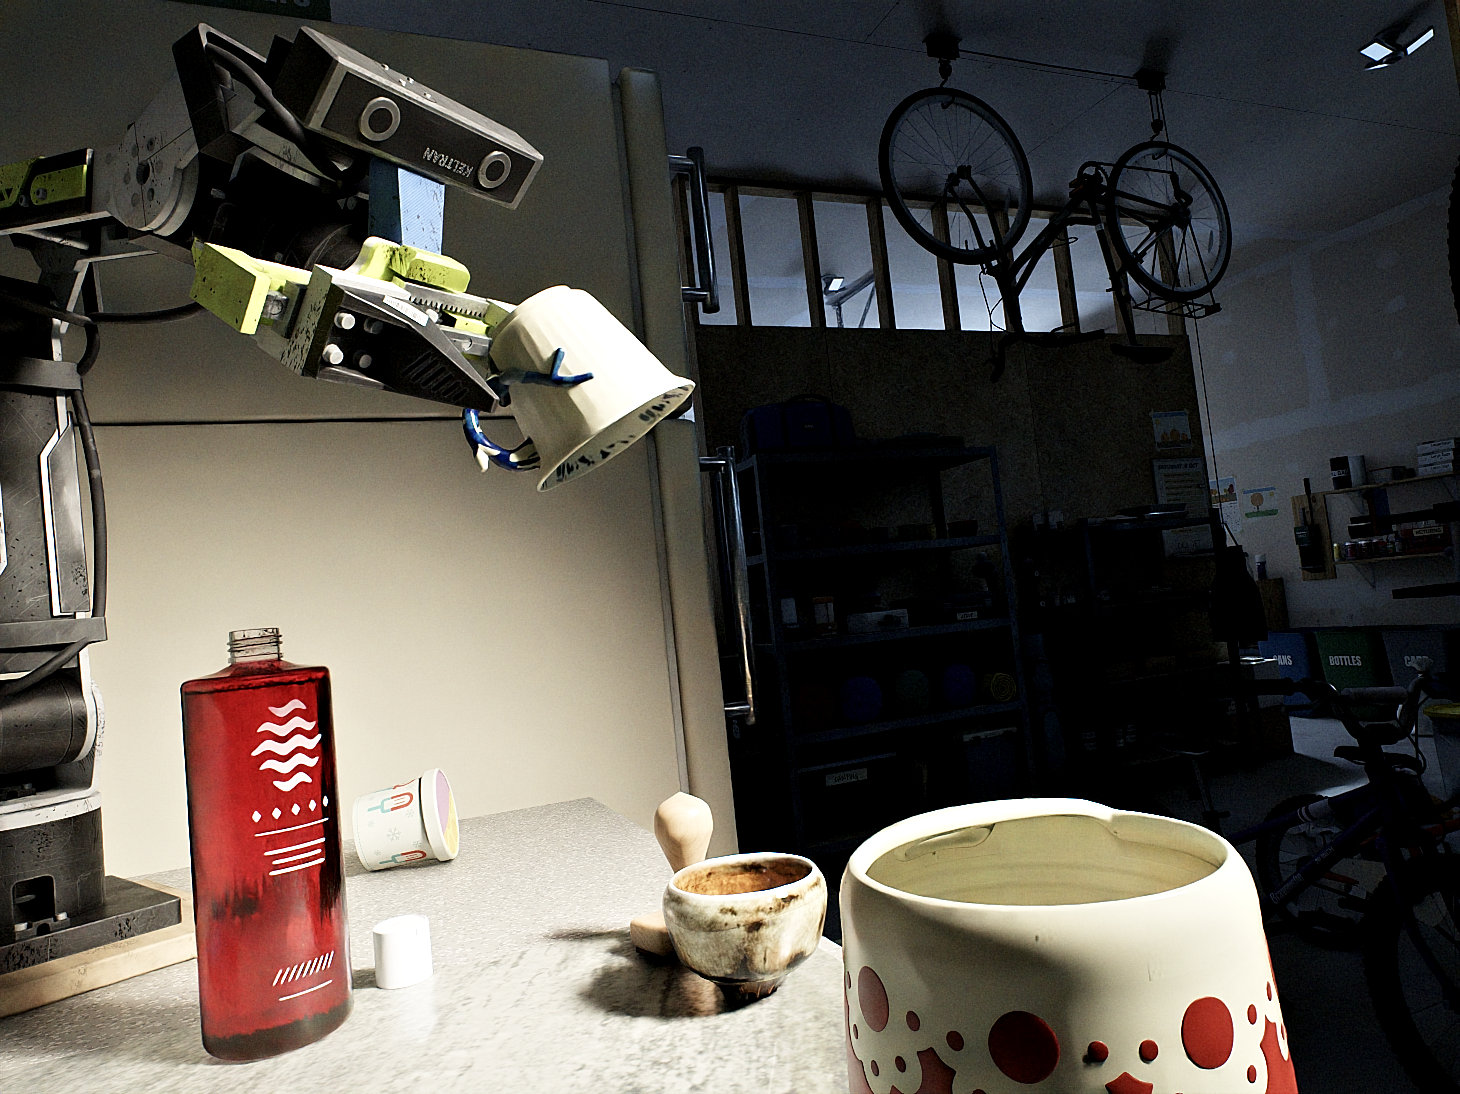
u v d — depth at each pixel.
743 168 4.528
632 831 0.790
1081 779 5.027
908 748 4.312
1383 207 5.945
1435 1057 1.993
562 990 0.452
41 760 0.578
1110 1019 0.143
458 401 0.361
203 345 0.926
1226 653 5.495
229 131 0.425
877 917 0.165
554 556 1.035
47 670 0.572
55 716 0.577
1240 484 7.113
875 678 4.254
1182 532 5.447
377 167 0.412
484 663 0.995
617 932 0.529
